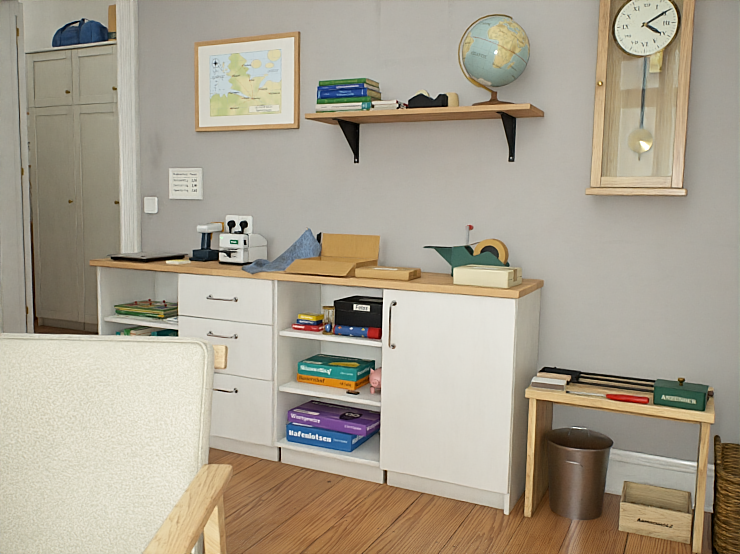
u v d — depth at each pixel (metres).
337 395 2.720
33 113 5.619
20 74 4.158
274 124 3.152
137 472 1.332
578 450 2.359
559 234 2.657
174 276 3.470
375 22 2.912
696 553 2.189
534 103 2.655
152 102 3.474
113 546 1.305
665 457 2.552
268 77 3.148
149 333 3.252
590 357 2.646
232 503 2.488
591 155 2.581
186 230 3.451
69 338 1.396
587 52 2.556
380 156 2.955
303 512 2.427
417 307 2.496
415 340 2.510
